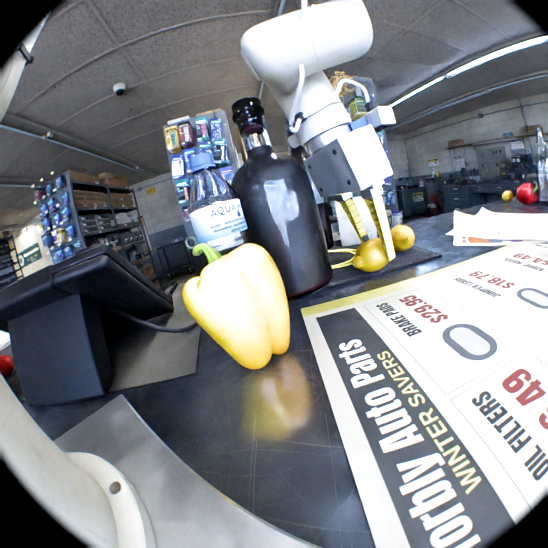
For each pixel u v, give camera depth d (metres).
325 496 0.073
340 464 0.089
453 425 0.082
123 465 0.077
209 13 0.888
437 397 0.104
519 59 1.029
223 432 0.123
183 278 4.982
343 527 0.055
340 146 0.218
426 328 0.169
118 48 0.862
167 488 0.068
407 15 0.996
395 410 0.107
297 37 0.140
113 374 0.185
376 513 0.054
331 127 0.234
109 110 1.578
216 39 1.207
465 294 0.196
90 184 2.116
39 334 0.147
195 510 0.058
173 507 0.058
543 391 0.065
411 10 0.917
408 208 5.863
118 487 0.059
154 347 0.242
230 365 0.195
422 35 1.250
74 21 0.380
